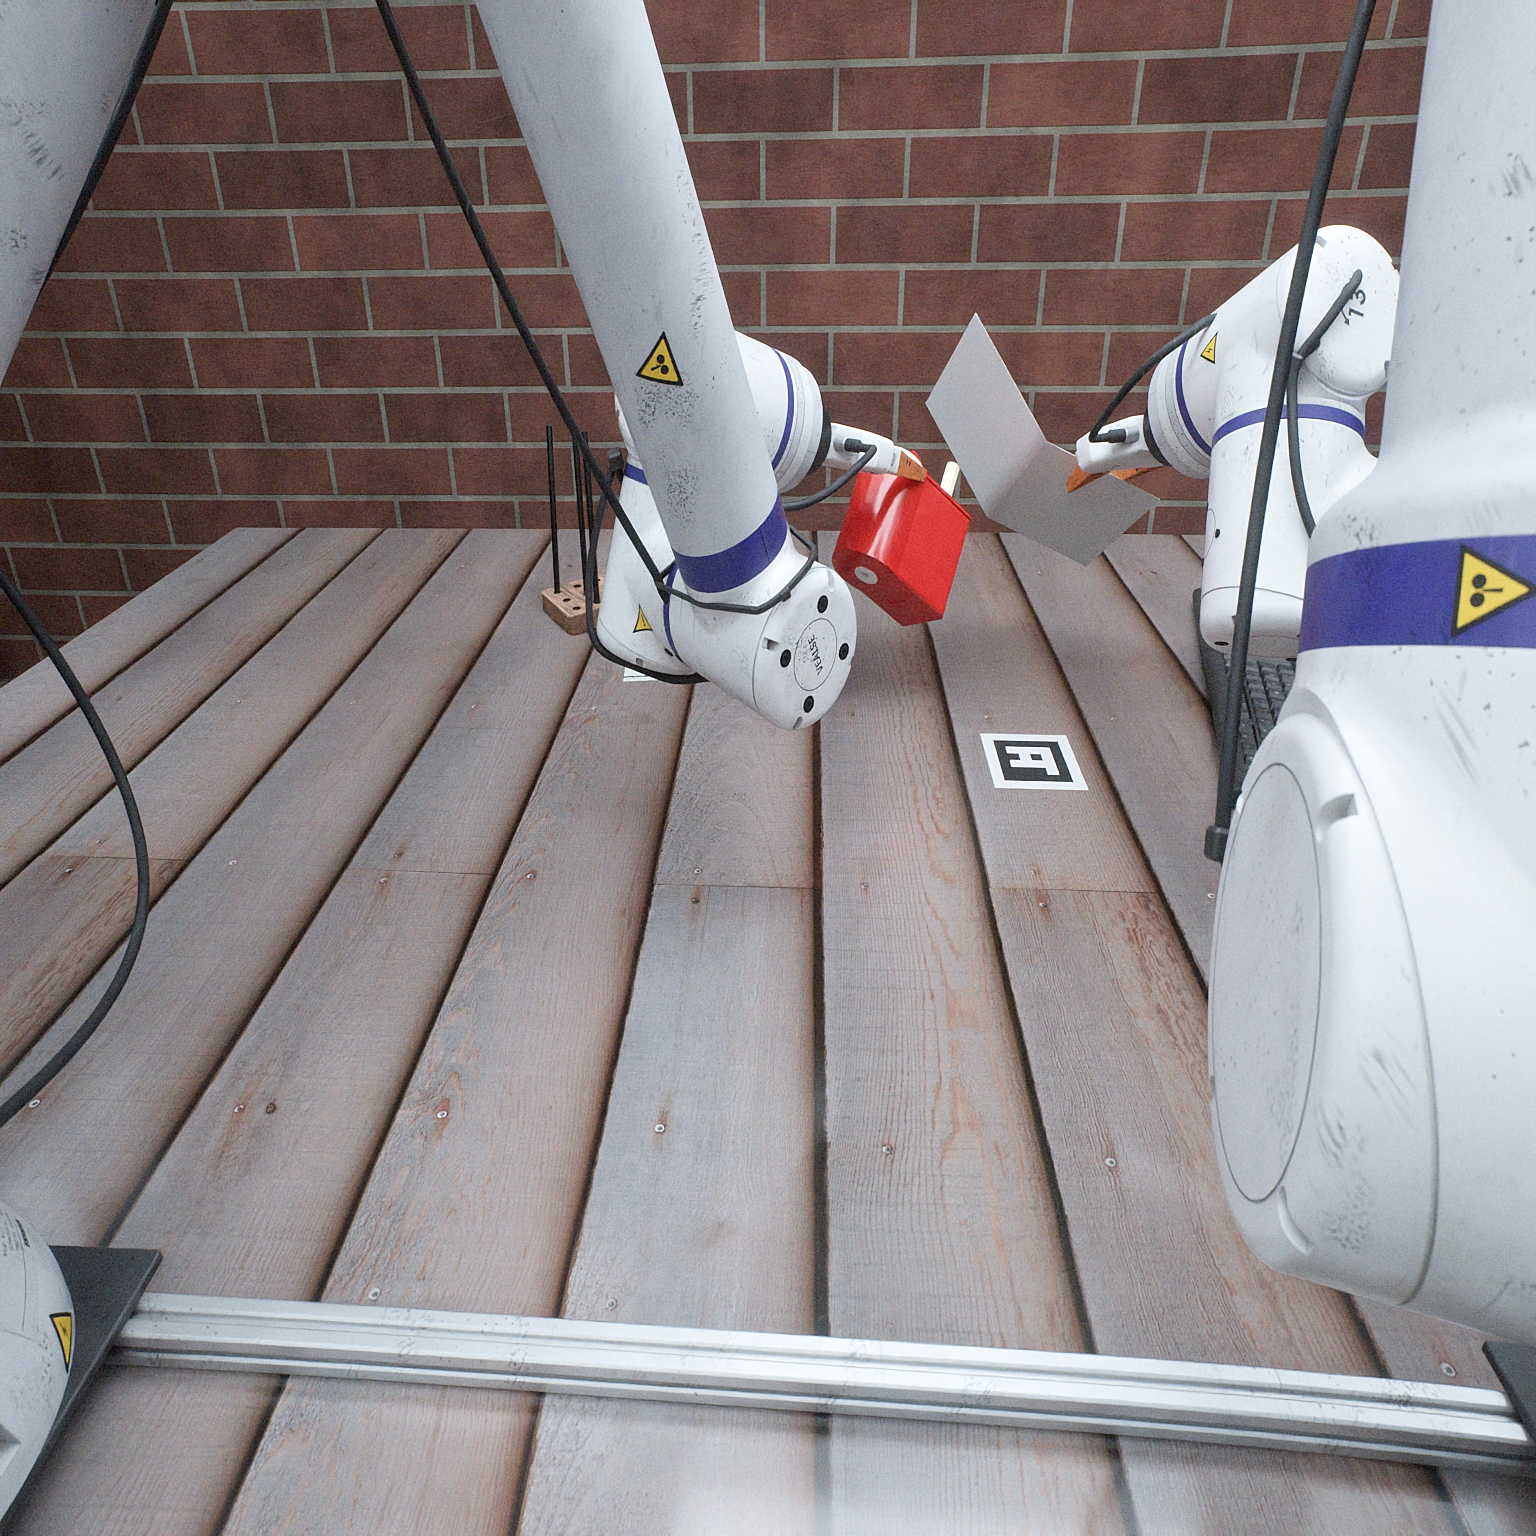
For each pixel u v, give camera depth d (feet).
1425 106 1.090
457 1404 1.533
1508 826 0.874
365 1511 1.418
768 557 2.157
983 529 5.289
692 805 2.889
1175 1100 1.983
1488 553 0.896
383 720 3.345
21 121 1.465
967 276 4.816
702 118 4.644
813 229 4.790
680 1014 2.206
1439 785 0.917
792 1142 1.921
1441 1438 1.420
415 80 1.812
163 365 5.295
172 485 5.552
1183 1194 1.809
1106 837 2.720
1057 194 4.648
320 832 2.810
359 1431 1.504
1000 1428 1.490
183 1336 1.558
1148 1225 1.760
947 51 4.462
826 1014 2.198
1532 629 0.868
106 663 3.755
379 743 3.218
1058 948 2.358
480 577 4.411
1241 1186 1.116
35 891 2.613
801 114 4.605
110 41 1.541
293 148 4.833
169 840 2.791
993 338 4.916
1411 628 0.951
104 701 3.498
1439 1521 1.393
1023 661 3.622
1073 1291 1.663
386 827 2.824
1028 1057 2.084
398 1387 1.556
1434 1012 0.857
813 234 4.799
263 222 4.976
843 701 3.394
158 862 2.706
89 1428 1.522
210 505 5.581
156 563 5.745
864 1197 1.818
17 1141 1.959
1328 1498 1.413
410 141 4.779
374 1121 1.978
